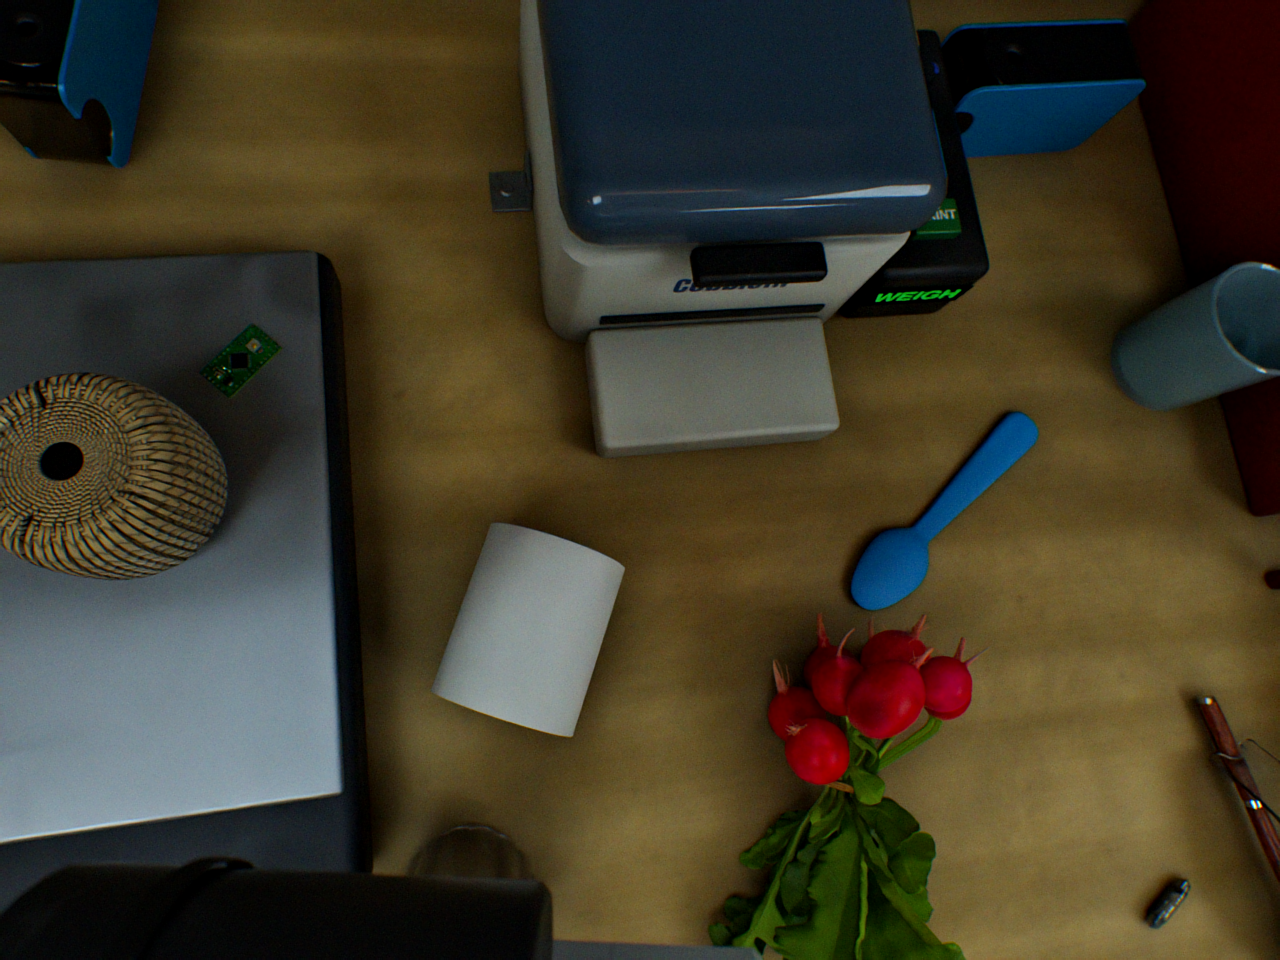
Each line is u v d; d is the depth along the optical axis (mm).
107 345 365
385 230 447
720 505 442
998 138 493
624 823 401
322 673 349
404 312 439
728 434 422
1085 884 427
